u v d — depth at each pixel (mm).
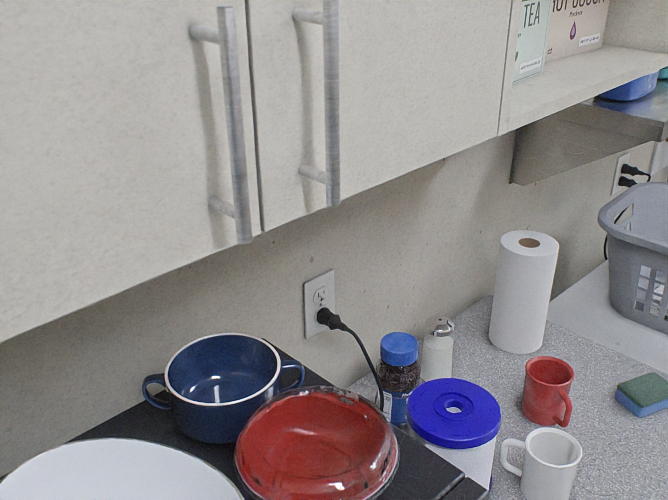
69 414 885
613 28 1112
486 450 983
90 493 671
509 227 1567
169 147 477
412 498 697
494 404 1014
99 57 419
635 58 1038
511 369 1332
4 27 375
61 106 413
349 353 1288
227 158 517
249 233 500
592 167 1779
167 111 466
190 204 507
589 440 1160
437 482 715
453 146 724
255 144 537
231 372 858
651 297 1502
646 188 1676
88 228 455
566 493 1023
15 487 625
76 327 847
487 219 1482
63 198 435
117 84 433
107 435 783
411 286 1359
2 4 370
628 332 1536
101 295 480
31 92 397
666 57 1052
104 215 460
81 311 844
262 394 742
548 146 1399
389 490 707
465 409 1005
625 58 1039
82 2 400
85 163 437
